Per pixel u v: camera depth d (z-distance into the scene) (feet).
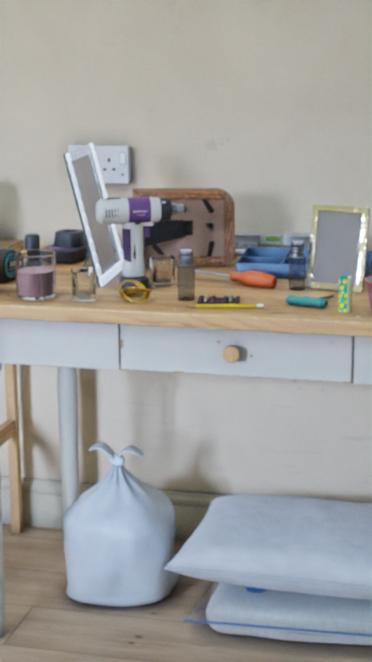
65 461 10.626
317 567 8.865
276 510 9.507
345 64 9.716
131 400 10.761
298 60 9.790
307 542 9.034
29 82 10.321
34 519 11.169
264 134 9.983
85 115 10.278
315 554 8.927
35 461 11.101
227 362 8.327
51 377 10.881
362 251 8.640
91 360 8.547
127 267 8.773
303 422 10.458
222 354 8.227
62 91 10.275
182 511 10.826
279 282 9.020
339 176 9.925
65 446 10.590
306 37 9.736
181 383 10.623
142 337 8.422
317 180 9.971
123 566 9.509
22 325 8.603
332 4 9.635
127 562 9.490
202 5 9.860
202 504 10.778
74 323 8.513
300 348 8.193
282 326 8.007
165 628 9.334
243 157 10.063
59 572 10.272
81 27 10.118
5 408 11.048
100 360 8.532
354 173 9.893
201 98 10.031
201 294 8.666
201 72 9.983
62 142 10.375
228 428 10.620
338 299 8.490
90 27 10.101
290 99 9.873
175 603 9.725
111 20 10.050
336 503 9.651
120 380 10.742
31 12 10.182
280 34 9.775
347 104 9.783
